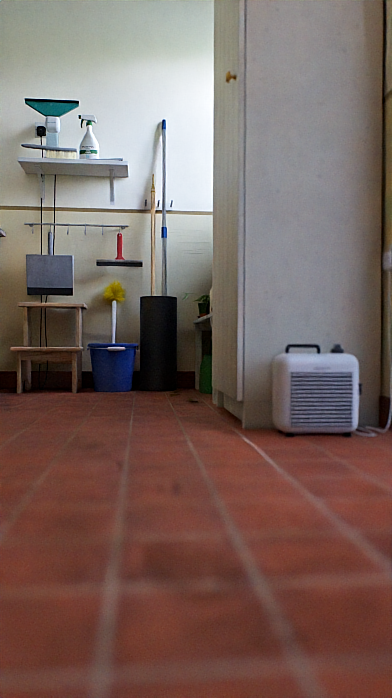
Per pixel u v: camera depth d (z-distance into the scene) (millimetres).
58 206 3148
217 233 2119
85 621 508
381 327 1738
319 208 1693
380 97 1710
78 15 3153
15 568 627
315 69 1690
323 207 1695
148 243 3197
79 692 405
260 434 1572
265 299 1679
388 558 662
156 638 479
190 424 1761
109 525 777
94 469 1124
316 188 1692
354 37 1701
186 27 3212
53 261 3066
